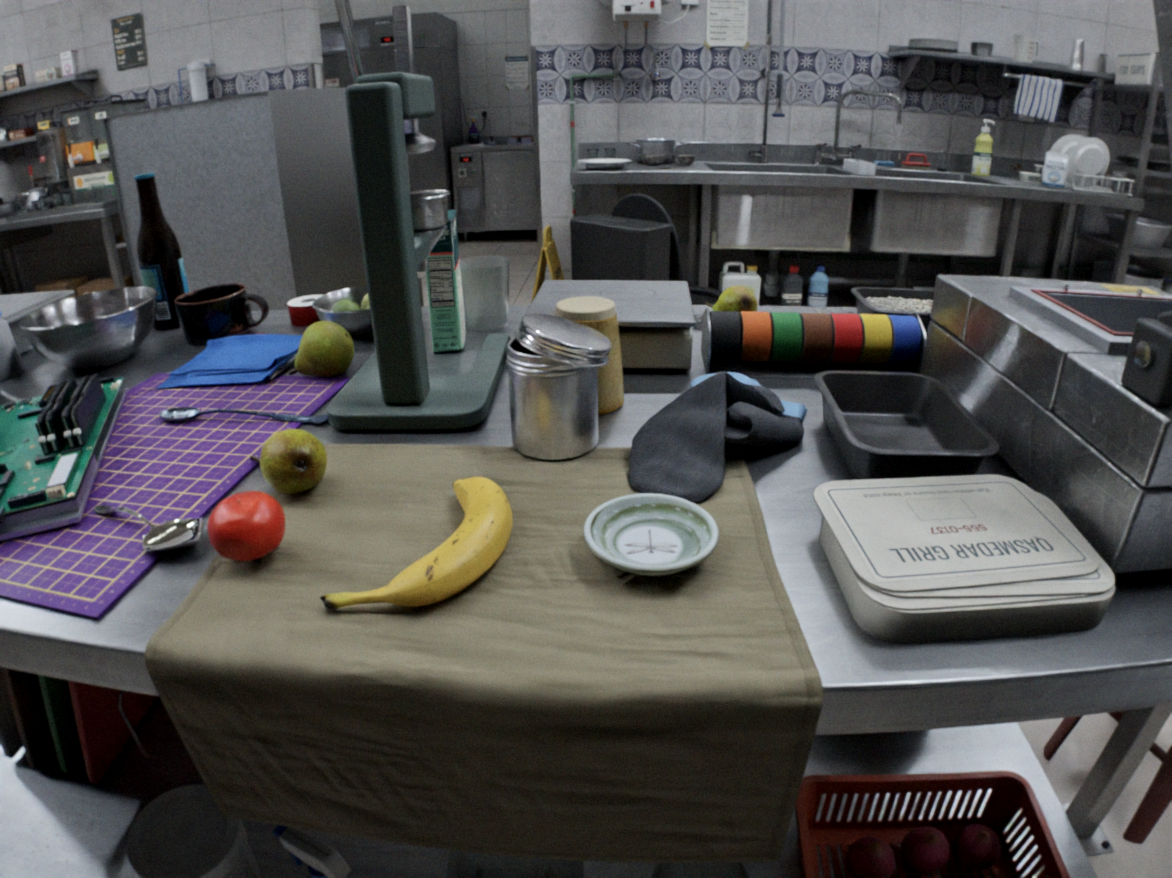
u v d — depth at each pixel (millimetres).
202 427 709
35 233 3516
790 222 3065
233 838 789
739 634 423
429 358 894
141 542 512
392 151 593
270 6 3281
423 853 924
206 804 836
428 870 899
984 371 621
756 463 625
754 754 398
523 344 600
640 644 418
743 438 605
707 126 3473
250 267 2160
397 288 647
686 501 523
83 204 3219
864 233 3171
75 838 882
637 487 580
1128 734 944
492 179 5983
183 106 1978
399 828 456
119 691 996
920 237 3050
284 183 2000
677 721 388
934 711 387
